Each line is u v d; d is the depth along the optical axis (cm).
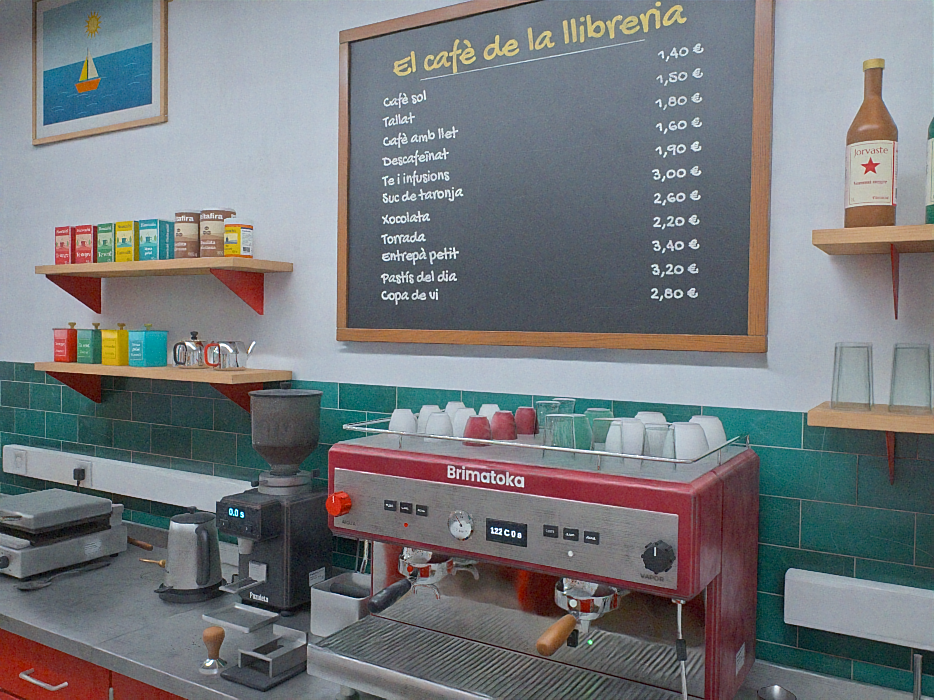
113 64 268.5
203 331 249.1
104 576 228.7
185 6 251.3
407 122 204.7
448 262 198.9
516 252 188.9
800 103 158.3
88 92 275.8
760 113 159.0
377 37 209.4
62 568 235.5
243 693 157.9
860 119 138.5
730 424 165.4
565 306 182.6
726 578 135.5
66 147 285.0
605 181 177.2
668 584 121.4
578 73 180.1
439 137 199.7
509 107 189.4
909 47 148.4
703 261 166.2
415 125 203.5
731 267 163.3
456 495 140.9
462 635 157.2
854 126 139.0
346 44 213.5
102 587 219.3
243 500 195.2
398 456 148.5
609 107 176.4
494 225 191.9
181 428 253.9
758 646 163.1
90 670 183.7
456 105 197.0
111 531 244.3
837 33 154.6
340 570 218.8
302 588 201.6
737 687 145.1
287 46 229.1
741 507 144.2
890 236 129.6
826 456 156.0
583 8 179.3
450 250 198.5
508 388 193.3
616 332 176.3
